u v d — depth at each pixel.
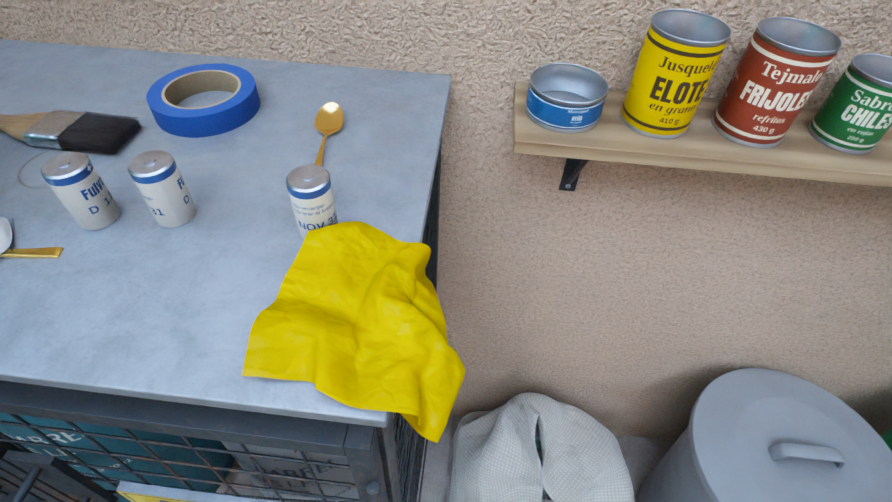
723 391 0.936
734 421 0.889
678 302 0.905
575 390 1.188
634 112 0.541
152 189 0.395
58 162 0.389
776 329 0.932
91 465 0.503
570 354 1.073
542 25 0.568
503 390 1.228
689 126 0.561
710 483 0.826
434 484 1.243
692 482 0.909
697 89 0.501
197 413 0.368
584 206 0.761
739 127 0.531
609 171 0.708
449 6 0.564
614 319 0.964
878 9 0.517
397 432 0.566
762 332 0.944
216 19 0.605
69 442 0.798
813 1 0.519
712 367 1.051
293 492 0.492
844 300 0.853
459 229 0.827
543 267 0.875
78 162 0.392
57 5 0.613
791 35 0.516
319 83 0.600
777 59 0.474
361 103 0.572
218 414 0.368
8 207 0.440
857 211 0.711
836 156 0.531
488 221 0.806
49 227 0.425
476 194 0.767
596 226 0.789
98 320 0.363
